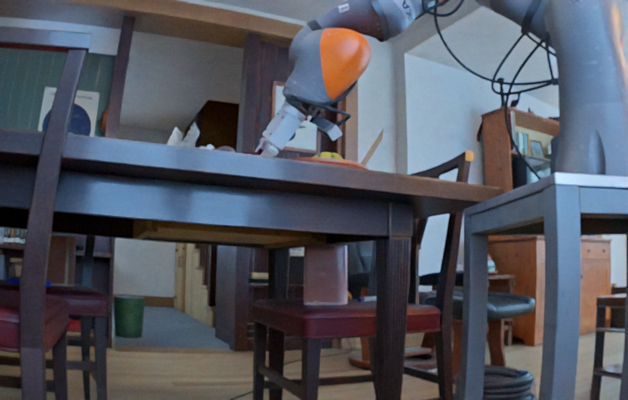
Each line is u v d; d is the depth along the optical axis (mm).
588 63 759
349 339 3460
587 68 761
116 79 3109
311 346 1140
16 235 2720
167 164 820
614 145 717
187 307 5604
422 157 3796
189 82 5003
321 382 1575
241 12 3456
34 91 3099
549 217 612
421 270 3650
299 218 1026
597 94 753
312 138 3724
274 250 1764
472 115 4101
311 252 1306
